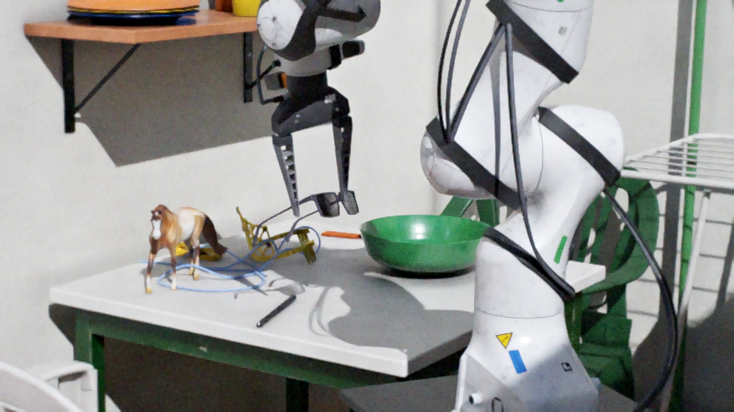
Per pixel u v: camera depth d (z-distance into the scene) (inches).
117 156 103.01
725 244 126.26
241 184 115.51
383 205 133.89
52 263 98.84
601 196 131.95
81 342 97.33
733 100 123.85
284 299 94.50
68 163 98.99
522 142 66.80
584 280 101.61
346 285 98.21
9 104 93.85
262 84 116.26
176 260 104.47
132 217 105.11
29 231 96.68
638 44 127.72
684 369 130.19
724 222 126.00
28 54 94.72
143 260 103.67
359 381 85.26
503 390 68.14
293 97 82.46
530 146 67.07
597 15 129.39
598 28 129.54
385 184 133.74
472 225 104.95
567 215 68.32
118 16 91.30
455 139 66.52
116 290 96.13
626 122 129.50
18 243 95.97
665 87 126.99
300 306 92.90
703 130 125.73
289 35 75.24
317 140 123.68
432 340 85.97
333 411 130.88
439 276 100.73
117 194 103.48
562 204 68.28
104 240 102.91
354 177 129.21
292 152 83.51
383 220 105.43
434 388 75.78
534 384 67.35
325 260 105.07
